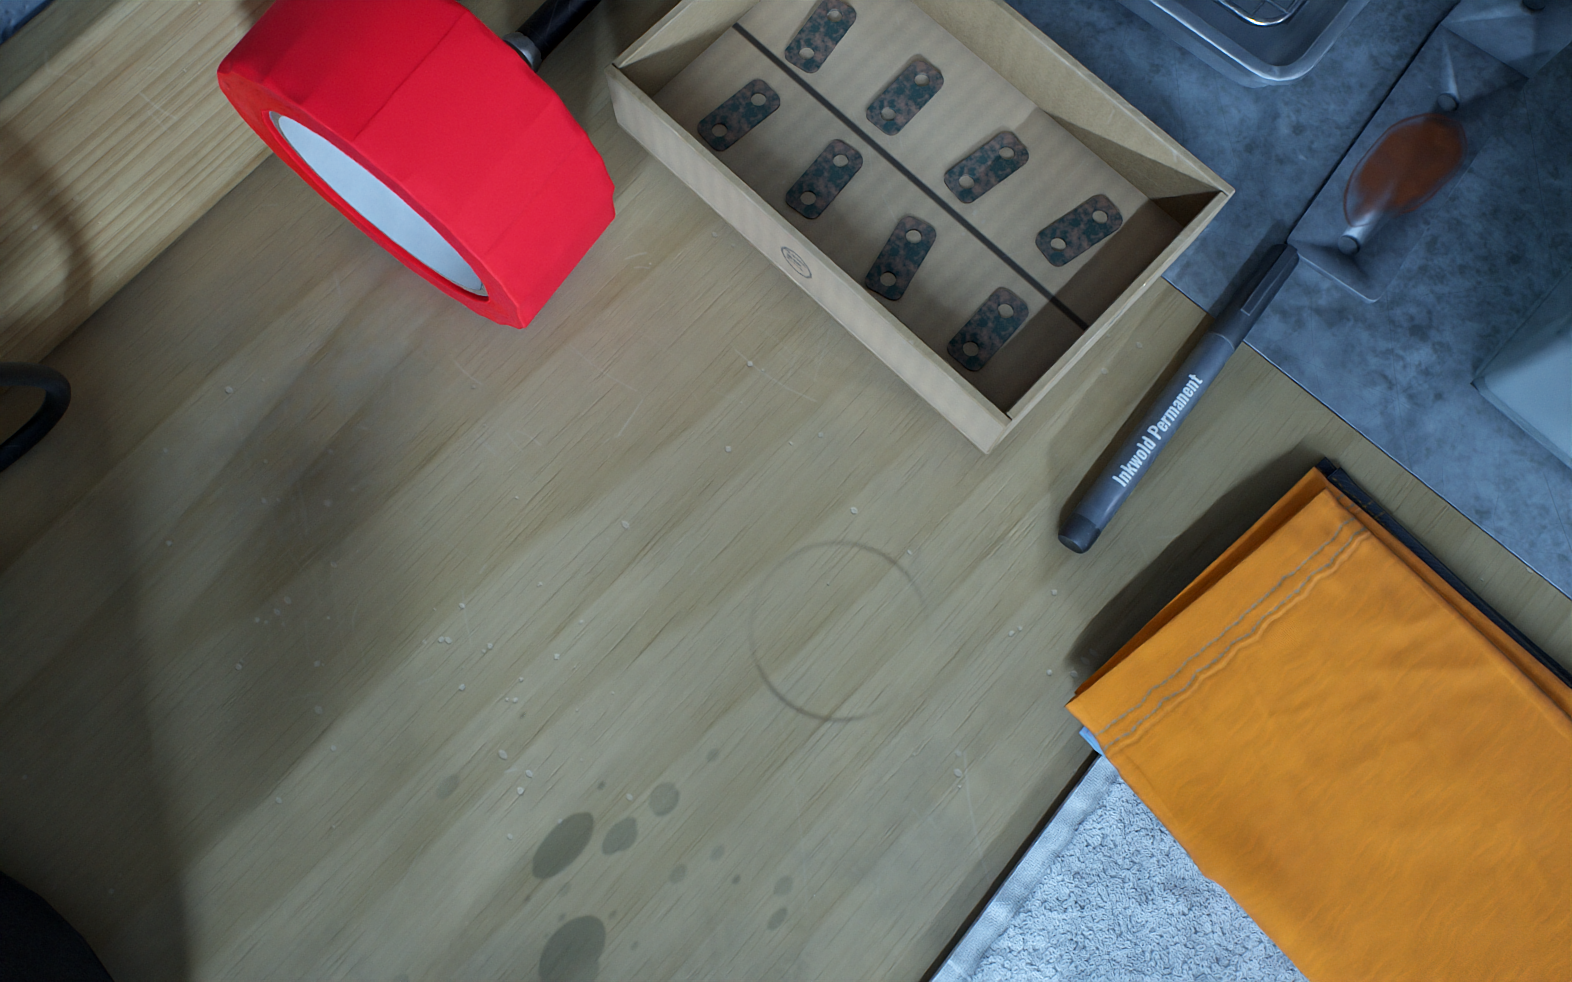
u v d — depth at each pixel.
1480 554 0.373
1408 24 0.418
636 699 0.362
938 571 0.371
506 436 0.382
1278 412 0.384
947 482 0.378
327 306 0.392
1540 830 0.329
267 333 0.390
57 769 0.357
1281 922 0.320
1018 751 0.358
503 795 0.355
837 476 0.379
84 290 0.379
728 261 0.396
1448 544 0.373
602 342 0.389
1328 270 0.392
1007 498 0.377
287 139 0.341
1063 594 0.370
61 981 0.312
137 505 0.376
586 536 0.374
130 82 0.337
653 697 0.362
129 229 0.376
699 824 0.353
